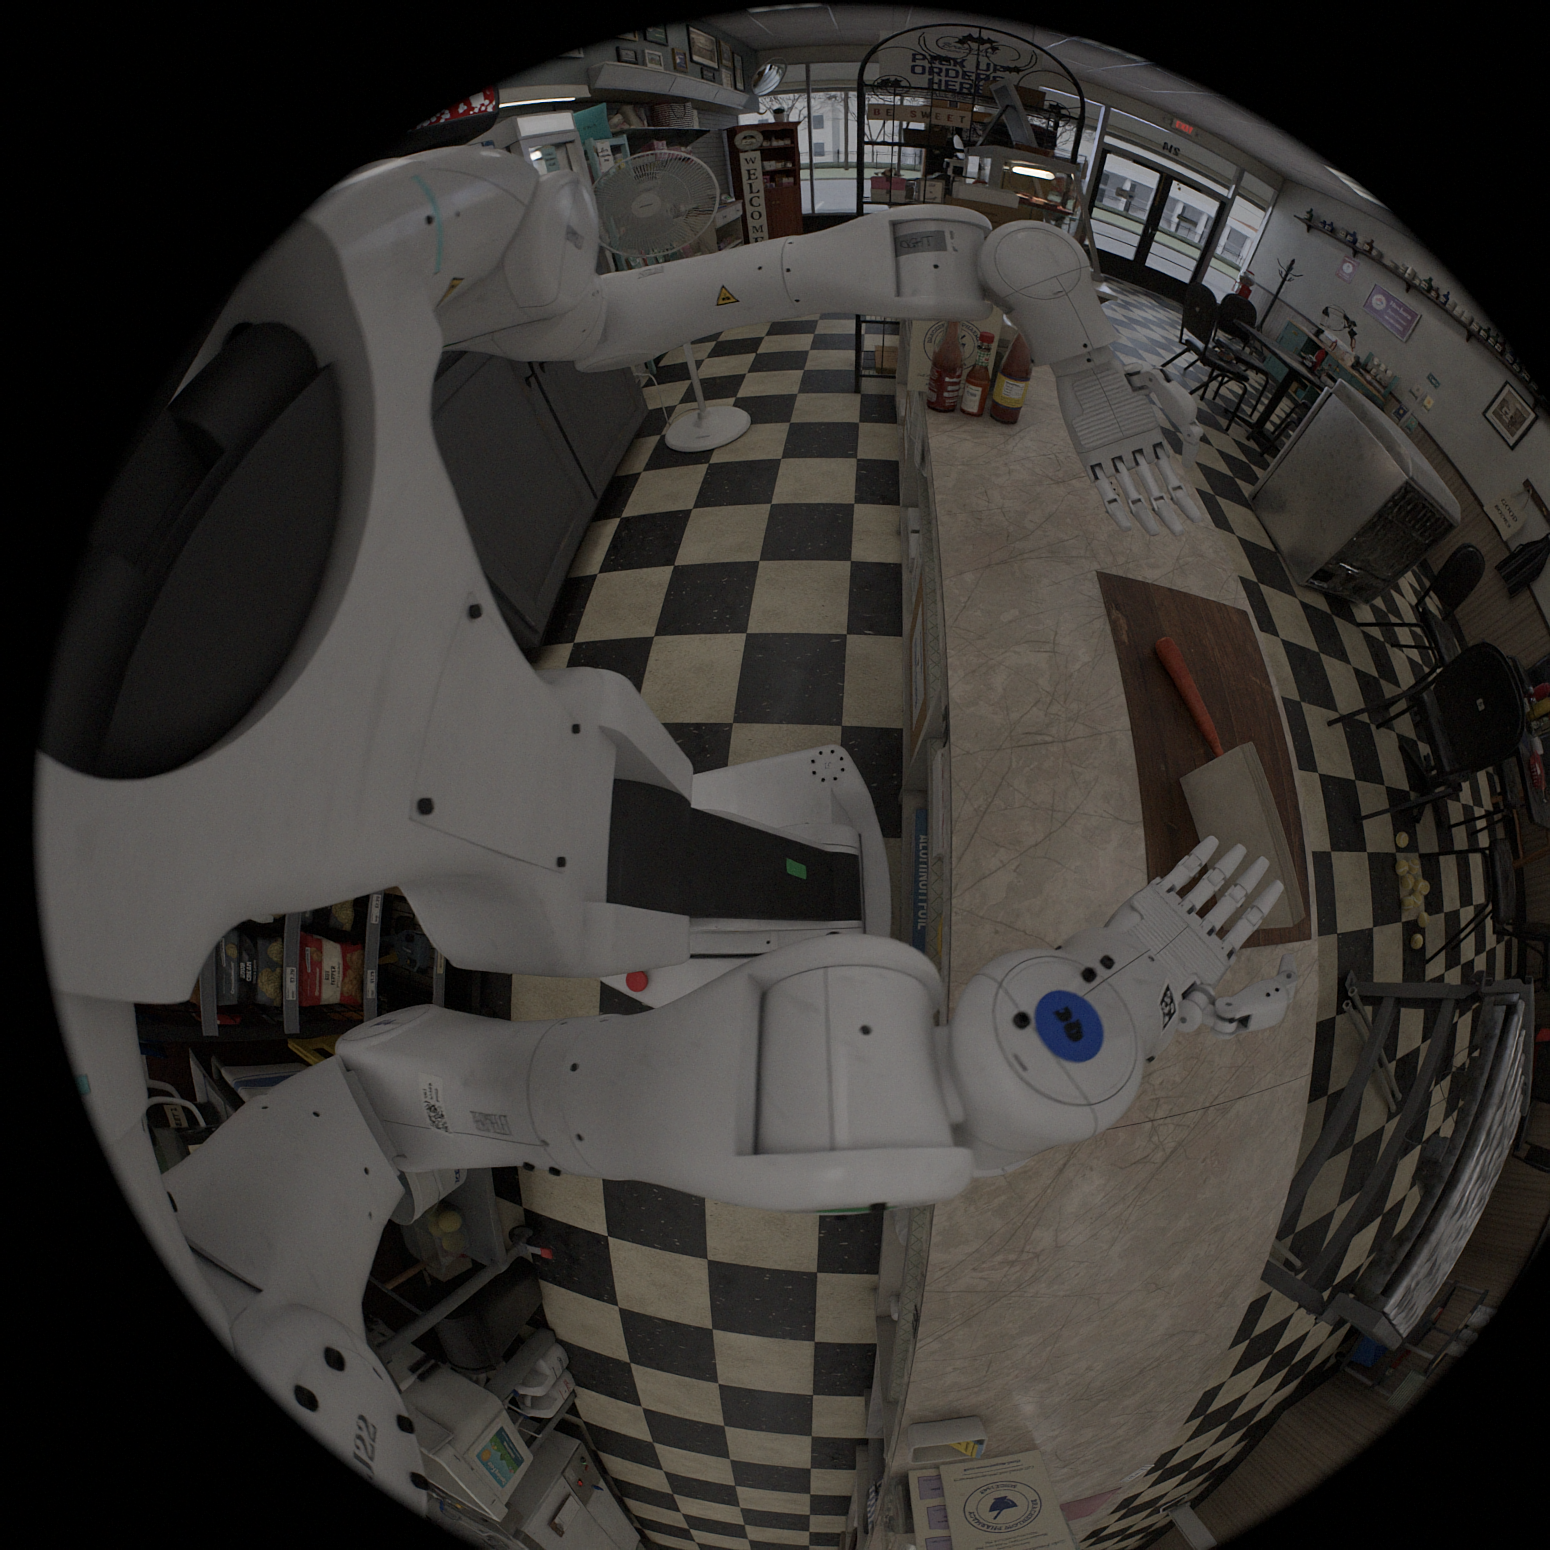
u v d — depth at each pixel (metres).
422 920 0.202
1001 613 0.500
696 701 1.308
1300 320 1.664
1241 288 1.996
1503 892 0.667
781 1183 0.112
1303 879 0.423
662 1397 0.750
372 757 0.090
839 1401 0.778
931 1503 0.160
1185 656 0.491
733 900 0.495
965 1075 0.141
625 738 0.294
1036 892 0.426
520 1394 0.544
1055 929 0.418
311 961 0.548
